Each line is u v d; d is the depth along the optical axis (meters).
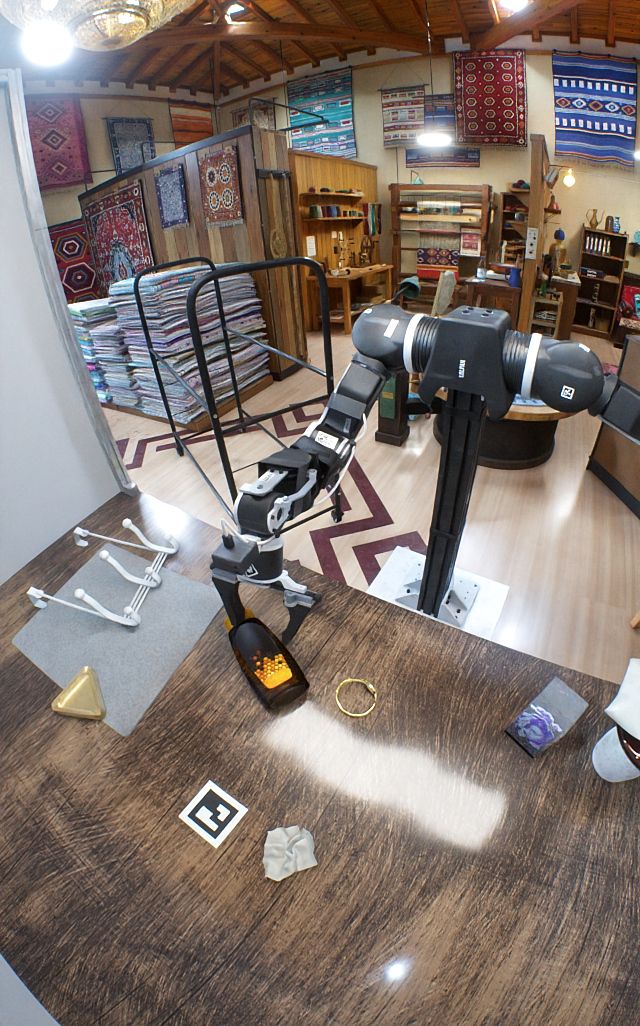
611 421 0.477
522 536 1.821
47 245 0.600
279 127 5.038
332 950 0.267
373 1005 0.205
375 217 5.206
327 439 0.660
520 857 0.331
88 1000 0.176
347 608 0.679
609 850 0.305
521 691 0.520
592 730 0.447
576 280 3.553
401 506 2.069
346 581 1.703
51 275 0.640
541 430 2.119
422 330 0.580
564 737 0.449
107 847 0.358
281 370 3.503
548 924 0.252
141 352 2.638
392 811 0.408
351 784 0.442
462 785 0.423
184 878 0.337
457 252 4.923
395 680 0.563
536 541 1.785
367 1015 0.195
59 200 3.854
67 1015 0.150
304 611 0.517
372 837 0.382
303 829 0.384
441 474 0.723
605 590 1.501
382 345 0.611
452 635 0.616
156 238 3.206
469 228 4.724
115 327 2.700
